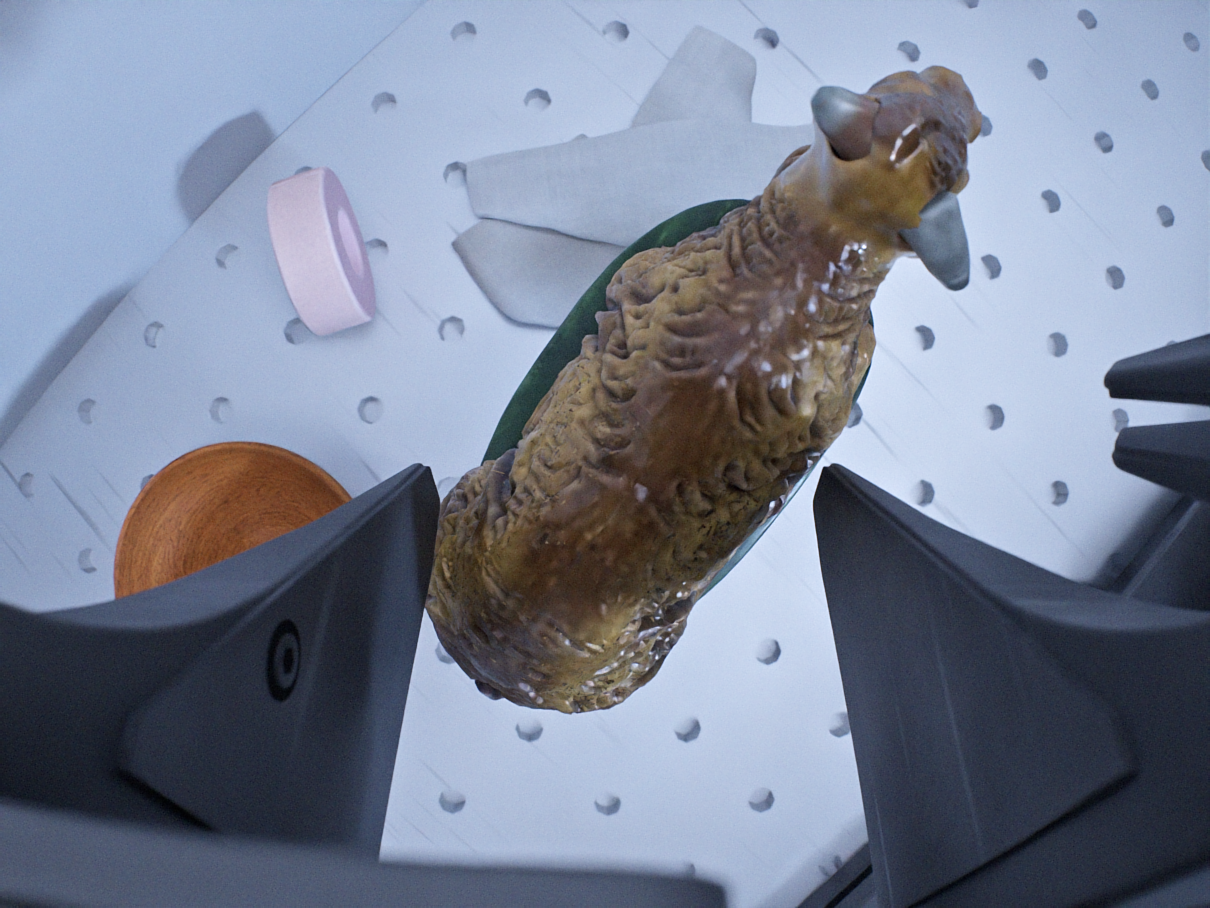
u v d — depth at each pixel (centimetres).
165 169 34.5
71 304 36.2
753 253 11.5
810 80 40.6
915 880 9.8
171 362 40.0
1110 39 41.0
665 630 15.2
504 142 40.3
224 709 7.2
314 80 38.4
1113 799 5.7
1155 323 41.1
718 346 11.4
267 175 40.1
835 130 9.9
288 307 40.2
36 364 37.3
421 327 40.3
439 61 40.2
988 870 7.9
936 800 9.2
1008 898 7.4
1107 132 41.0
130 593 35.5
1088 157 41.0
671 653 40.7
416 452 40.3
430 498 14.5
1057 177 41.0
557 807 40.6
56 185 29.1
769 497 13.3
